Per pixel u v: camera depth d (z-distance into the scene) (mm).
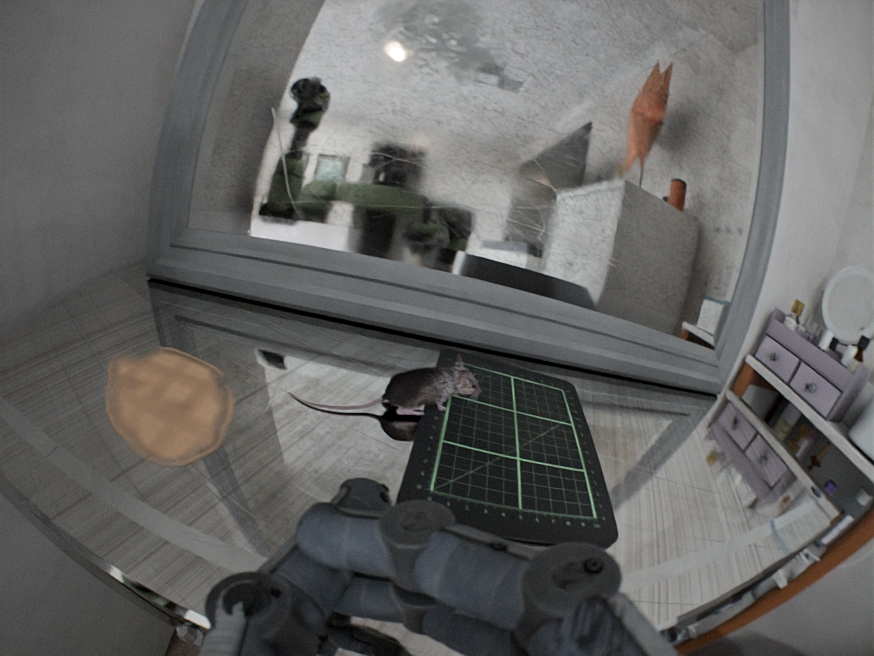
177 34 228
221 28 186
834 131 229
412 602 58
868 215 242
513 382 275
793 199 327
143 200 332
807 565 209
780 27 138
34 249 156
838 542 201
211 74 212
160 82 255
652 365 333
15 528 108
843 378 224
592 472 189
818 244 357
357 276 295
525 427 223
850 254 309
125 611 248
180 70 196
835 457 289
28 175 121
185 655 329
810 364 303
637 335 322
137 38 171
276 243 288
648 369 333
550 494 168
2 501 102
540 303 312
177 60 261
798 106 235
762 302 433
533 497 165
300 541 59
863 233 264
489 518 148
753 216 272
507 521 147
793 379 337
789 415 426
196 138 239
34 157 120
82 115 159
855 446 180
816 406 271
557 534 142
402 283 298
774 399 512
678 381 342
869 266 256
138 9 143
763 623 277
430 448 187
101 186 236
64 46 91
